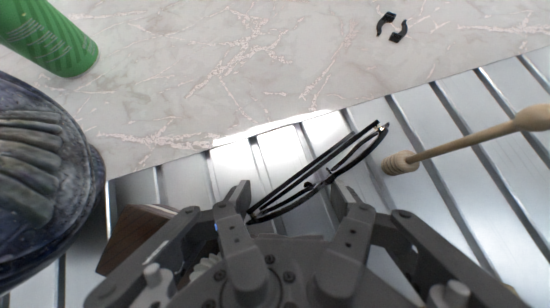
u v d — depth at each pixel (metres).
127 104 0.214
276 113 0.199
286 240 0.080
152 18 0.249
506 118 0.183
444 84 0.197
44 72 0.235
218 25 0.238
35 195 0.117
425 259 0.072
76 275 0.168
